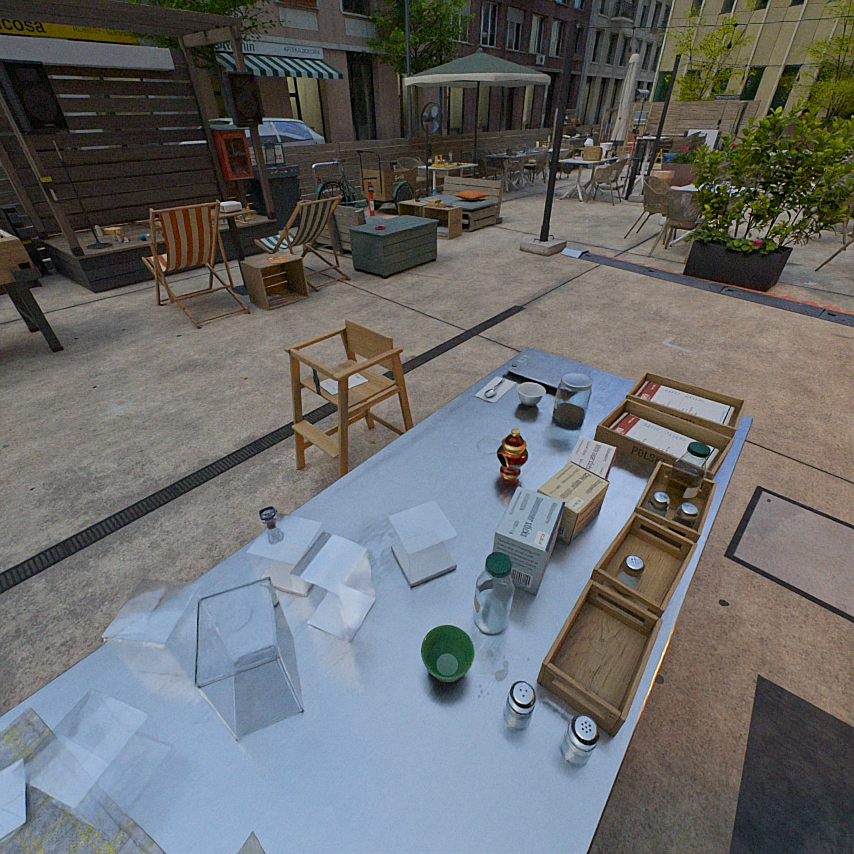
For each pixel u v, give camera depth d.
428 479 1.060
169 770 0.596
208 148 6.223
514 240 6.623
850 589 1.801
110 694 0.674
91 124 5.184
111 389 3.153
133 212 5.824
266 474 2.403
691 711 1.445
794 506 2.177
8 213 4.936
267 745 0.618
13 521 2.140
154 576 1.881
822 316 4.093
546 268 5.452
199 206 3.687
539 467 1.092
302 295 4.697
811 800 1.254
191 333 3.938
